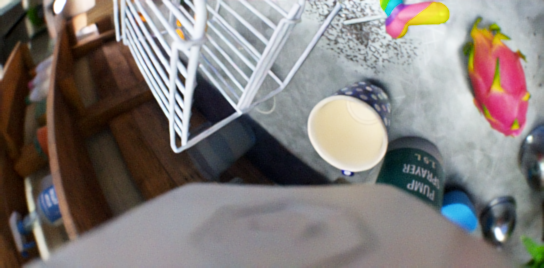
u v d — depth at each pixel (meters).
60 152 0.207
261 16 0.197
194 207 0.052
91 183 0.310
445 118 0.185
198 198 0.060
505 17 0.081
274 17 0.299
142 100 0.593
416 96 0.206
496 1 0.083
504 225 0.089
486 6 0.097
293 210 0.054
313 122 0.221
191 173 0.478
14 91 0.285
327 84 0.291
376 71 0.232
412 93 0.208
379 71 0.229
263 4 0.300
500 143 0.127
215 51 0.441
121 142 0.473
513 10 0.068
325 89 0.297
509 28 0.082
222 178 0.490
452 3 0.128
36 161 0.278
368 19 0.195
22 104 0.347
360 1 0.204
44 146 0.226
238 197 0.063
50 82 0.279
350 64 0.253
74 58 0.697
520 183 0.095
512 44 0.085
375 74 0.234
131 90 0.569
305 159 0.395
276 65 0.341
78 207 0.178
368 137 0.241
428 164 0.176
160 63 0.735
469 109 0.156
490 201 0.143
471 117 0.156
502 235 0.084
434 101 0.190
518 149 0.101
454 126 0.178
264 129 0.442
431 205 0.133
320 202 0.057
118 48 0.816
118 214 0.356
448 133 0.187
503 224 0.092
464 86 0.154
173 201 0.056
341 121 0.265
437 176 0.164
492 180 0.141
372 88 0.201
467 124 0.163
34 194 0.237
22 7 0.463
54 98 0.262
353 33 0.230
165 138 0.533
